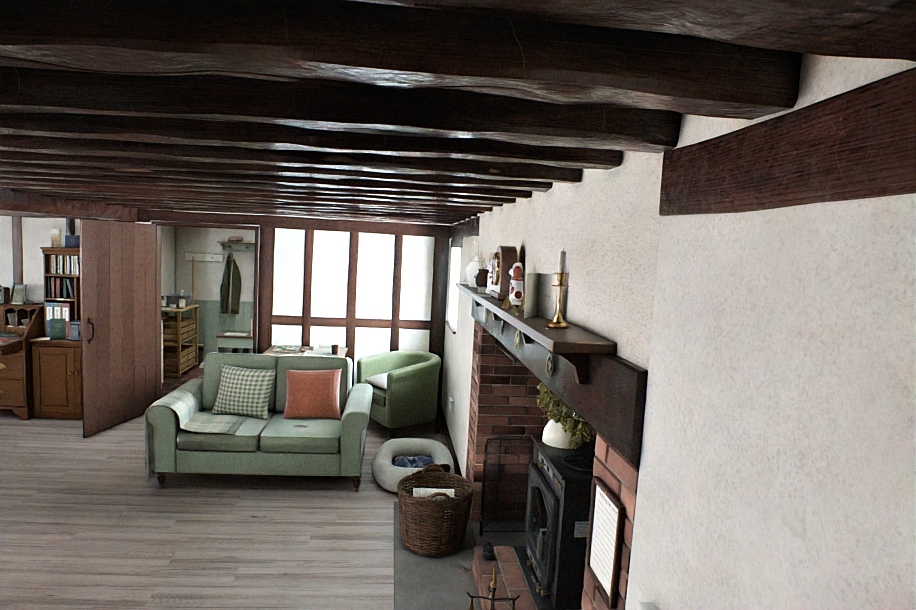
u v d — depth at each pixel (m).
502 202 2.959
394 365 6.084
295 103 1.134
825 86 0.794
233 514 3.889
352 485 4.484
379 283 6.234
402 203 3.508
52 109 1.156
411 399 5.543
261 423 4.455
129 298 5.574
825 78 0.795
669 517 1.196
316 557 3.418
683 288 1.183
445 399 5.993
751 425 0.937
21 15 0.732
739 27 0.567
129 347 5.617
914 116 0.642
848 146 0.743
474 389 4.052
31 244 5.817
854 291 0.733
